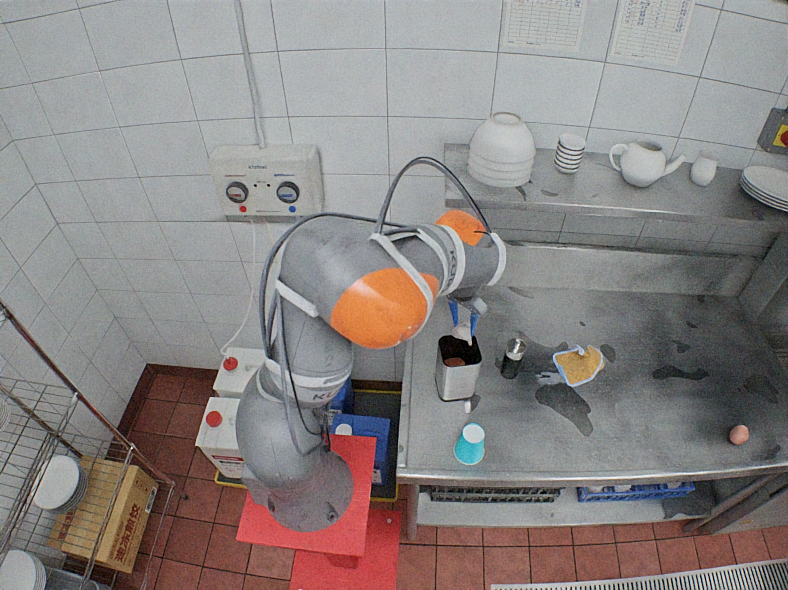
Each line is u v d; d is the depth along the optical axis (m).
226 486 2.000
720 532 1.624
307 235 0.597
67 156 1.396
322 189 1.459
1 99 1.218
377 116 1.282
